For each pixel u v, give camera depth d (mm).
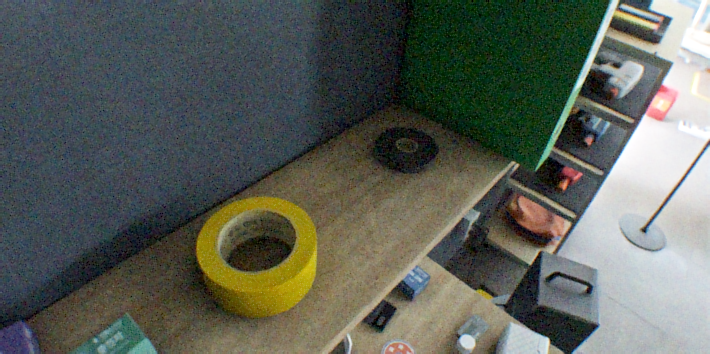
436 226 470
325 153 563
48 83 277
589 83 1372
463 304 921
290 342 356
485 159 571
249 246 434
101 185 352
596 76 1376
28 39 252
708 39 2624
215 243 376
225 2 356
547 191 1604
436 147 562
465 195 512
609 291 1824
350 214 477
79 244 363
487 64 529
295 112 505
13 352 297
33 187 304
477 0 497
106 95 316
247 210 410
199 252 367
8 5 232
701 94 3529
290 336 360
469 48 537
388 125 623
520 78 505
